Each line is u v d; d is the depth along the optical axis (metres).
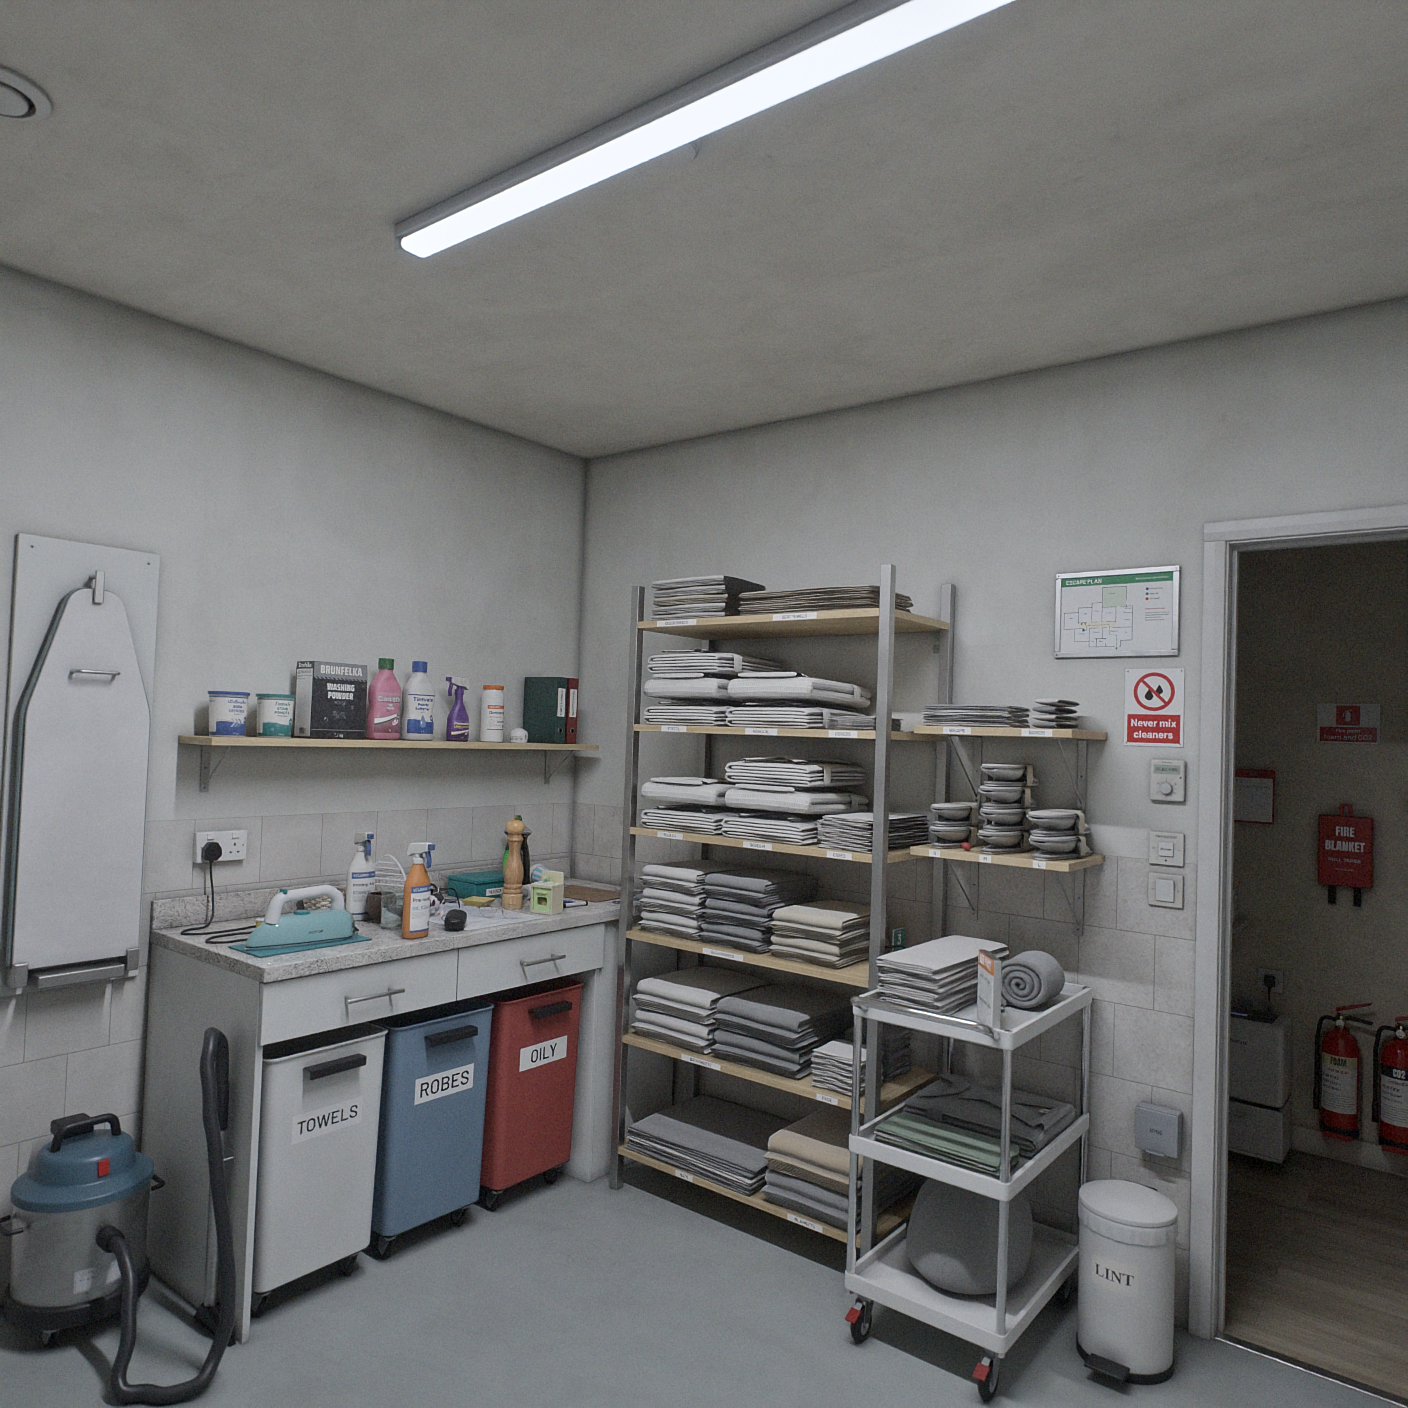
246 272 2.482
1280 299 2.432
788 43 1.570
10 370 2.506
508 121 1.826
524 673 3.847
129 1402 2.173
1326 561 3.822
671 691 3.234
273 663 3.054
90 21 1.600
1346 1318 2.663
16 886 2.476
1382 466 2.410
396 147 1.921
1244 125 1.763
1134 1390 2.333
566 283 2.481
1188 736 2.649
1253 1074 3.628
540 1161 3.165
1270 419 2.563
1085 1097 2.717
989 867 2.969
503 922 3.044
